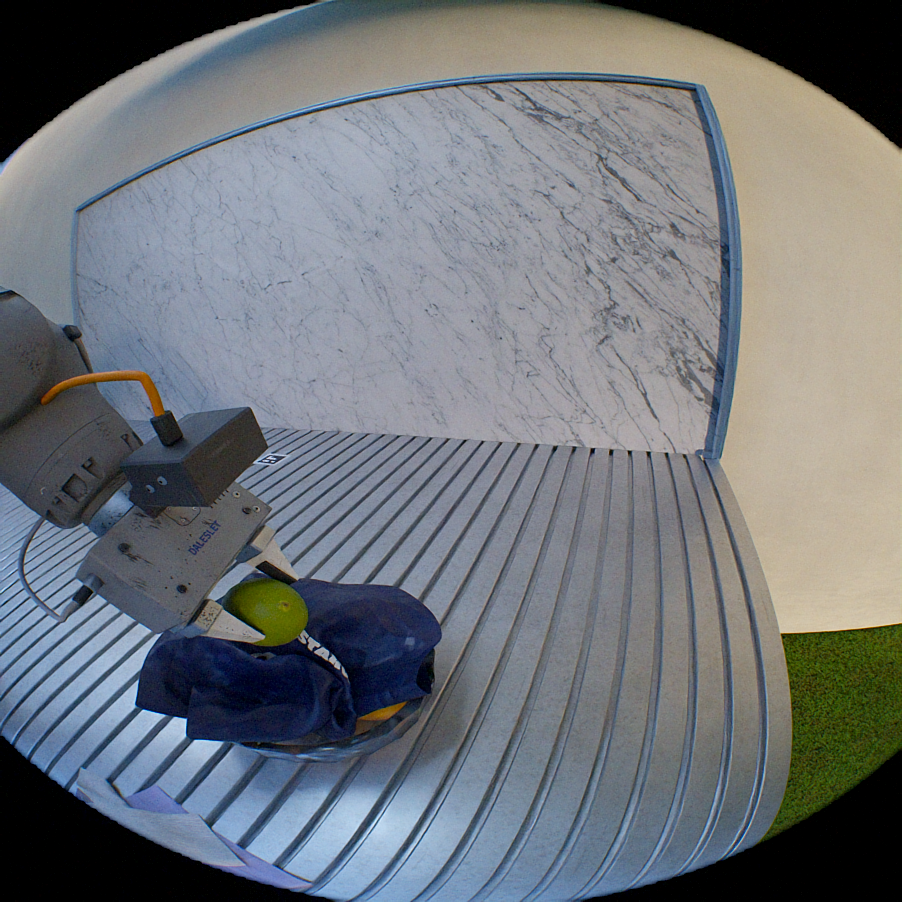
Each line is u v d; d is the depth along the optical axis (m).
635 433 0.959
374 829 0.223
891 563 0.928
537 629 0.483
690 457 0.927
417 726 0.353
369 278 0.952
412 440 1.103
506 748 0.323
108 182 1.024
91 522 0.235
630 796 0.246
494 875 0.165
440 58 0.653
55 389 0.193
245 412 0.236
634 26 0.422
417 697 0.305
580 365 0.925
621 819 0.218
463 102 0.691
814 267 0.708
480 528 0.702
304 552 0.654
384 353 1.029
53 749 0.198
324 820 0.228
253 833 0.197
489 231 0.839
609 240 0.786
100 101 0.770
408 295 0.950
